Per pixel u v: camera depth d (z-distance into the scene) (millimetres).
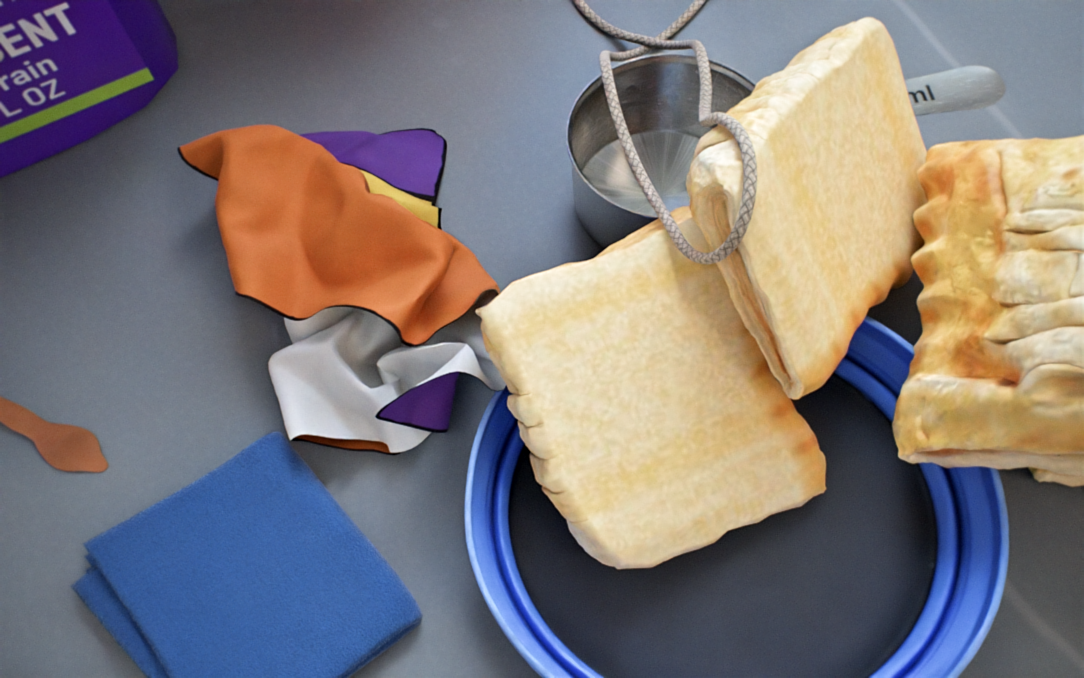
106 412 439
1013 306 358
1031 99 499
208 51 511
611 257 385
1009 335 355
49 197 480
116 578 400
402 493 425
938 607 396
